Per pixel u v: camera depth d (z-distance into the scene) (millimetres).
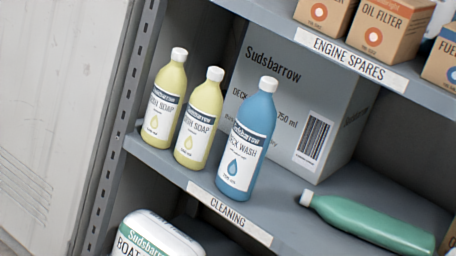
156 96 1463
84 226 1734
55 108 1672
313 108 1478
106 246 1864
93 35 1551
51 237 1763
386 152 1632
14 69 1745
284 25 1230
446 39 1077
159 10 1409
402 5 1101
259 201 1408
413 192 1584
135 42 1454
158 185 1931
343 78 1425
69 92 1631
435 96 1084
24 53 1711
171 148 1513
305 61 1470
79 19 1570
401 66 1142
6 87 1778
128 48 1540
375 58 1144
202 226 1963
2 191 1858
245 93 1574
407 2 1105
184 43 1704
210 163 1495
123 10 1482
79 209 1686
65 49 1616
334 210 1362
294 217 1386
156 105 1466
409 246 1320
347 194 1510
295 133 1515
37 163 1750
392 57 1123
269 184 1474
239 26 1830
